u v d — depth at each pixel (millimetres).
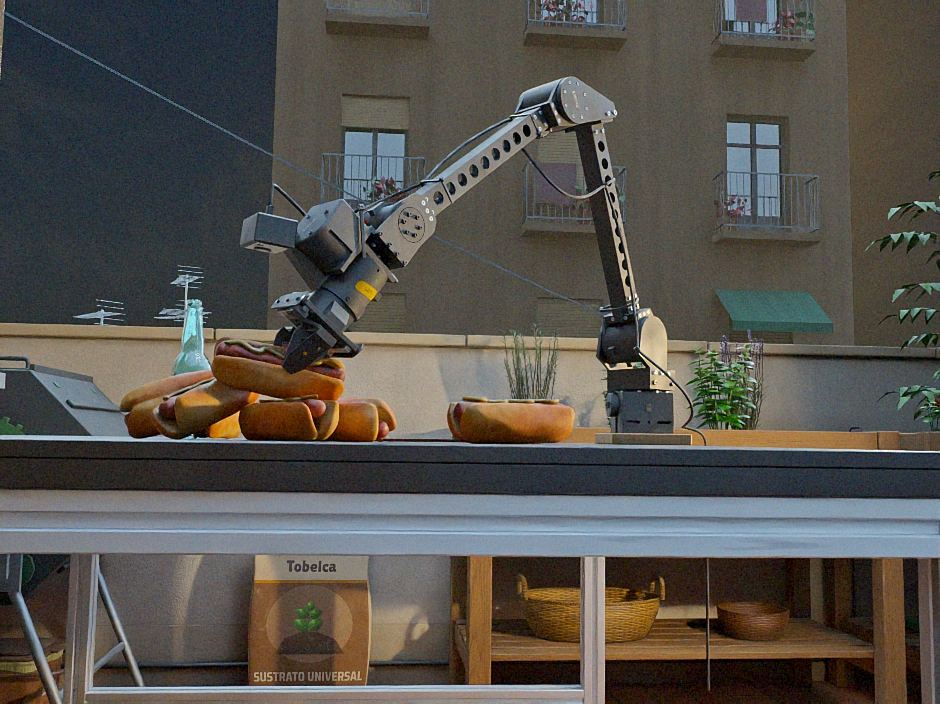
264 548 646
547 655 2343
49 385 2200
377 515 656
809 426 3038
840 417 3052
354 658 2650
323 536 650
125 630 2761
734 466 668
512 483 654
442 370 2932
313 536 650
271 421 966
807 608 2893
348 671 2645
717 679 2929
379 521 664
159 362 2845
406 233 1086
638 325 1438
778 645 2486
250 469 641
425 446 650
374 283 1062
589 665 1994
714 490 664
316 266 1043
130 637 2761
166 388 1066
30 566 2114
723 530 683
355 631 2658
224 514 656
